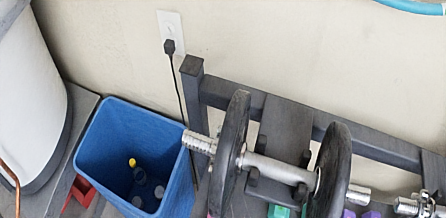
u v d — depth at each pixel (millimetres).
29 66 594
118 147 1052
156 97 854
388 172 662
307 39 496
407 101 469
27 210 679
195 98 524
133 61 766
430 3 276
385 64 444
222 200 313
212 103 514
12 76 512
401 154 403
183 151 793
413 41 373
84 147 821
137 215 810
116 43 736
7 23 445
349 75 507
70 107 902
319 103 600
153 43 677
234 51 595
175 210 865
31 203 698
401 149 409
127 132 1040
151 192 1199
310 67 540
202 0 529
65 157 817
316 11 445
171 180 741
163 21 600
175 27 601
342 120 453
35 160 674
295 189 362
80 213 1147
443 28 310
